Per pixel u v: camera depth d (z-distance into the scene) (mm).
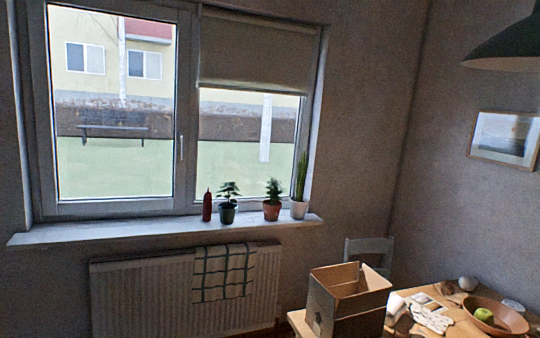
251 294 2051
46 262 1647
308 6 1840
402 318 1451
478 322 1389
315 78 2078
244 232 2040
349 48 2003
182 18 1684
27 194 1588
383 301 1272
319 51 2042
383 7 2023
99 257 1740
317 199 2191
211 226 1841
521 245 1642
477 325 1417
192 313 1932
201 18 1726
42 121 1563
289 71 1980
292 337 2285
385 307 1290
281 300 2287
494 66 1198
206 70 1794
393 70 2169
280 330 2334
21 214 1553
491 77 1779
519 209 1650
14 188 1516
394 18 2073
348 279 1428
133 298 1770
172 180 1896
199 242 1940
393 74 2177
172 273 1816
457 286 1756
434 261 2123
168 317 1873
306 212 2205
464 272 1928
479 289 1747
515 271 1668
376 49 2079
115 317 1754
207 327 1997
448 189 2026
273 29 1886
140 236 1661
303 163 2015
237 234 2025
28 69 1509
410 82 2247
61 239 1540
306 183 2204
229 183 1843
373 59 2088
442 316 1469
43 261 1640
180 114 1798
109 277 1687
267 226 1935
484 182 1816
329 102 2043
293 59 1972
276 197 1958
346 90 2069
